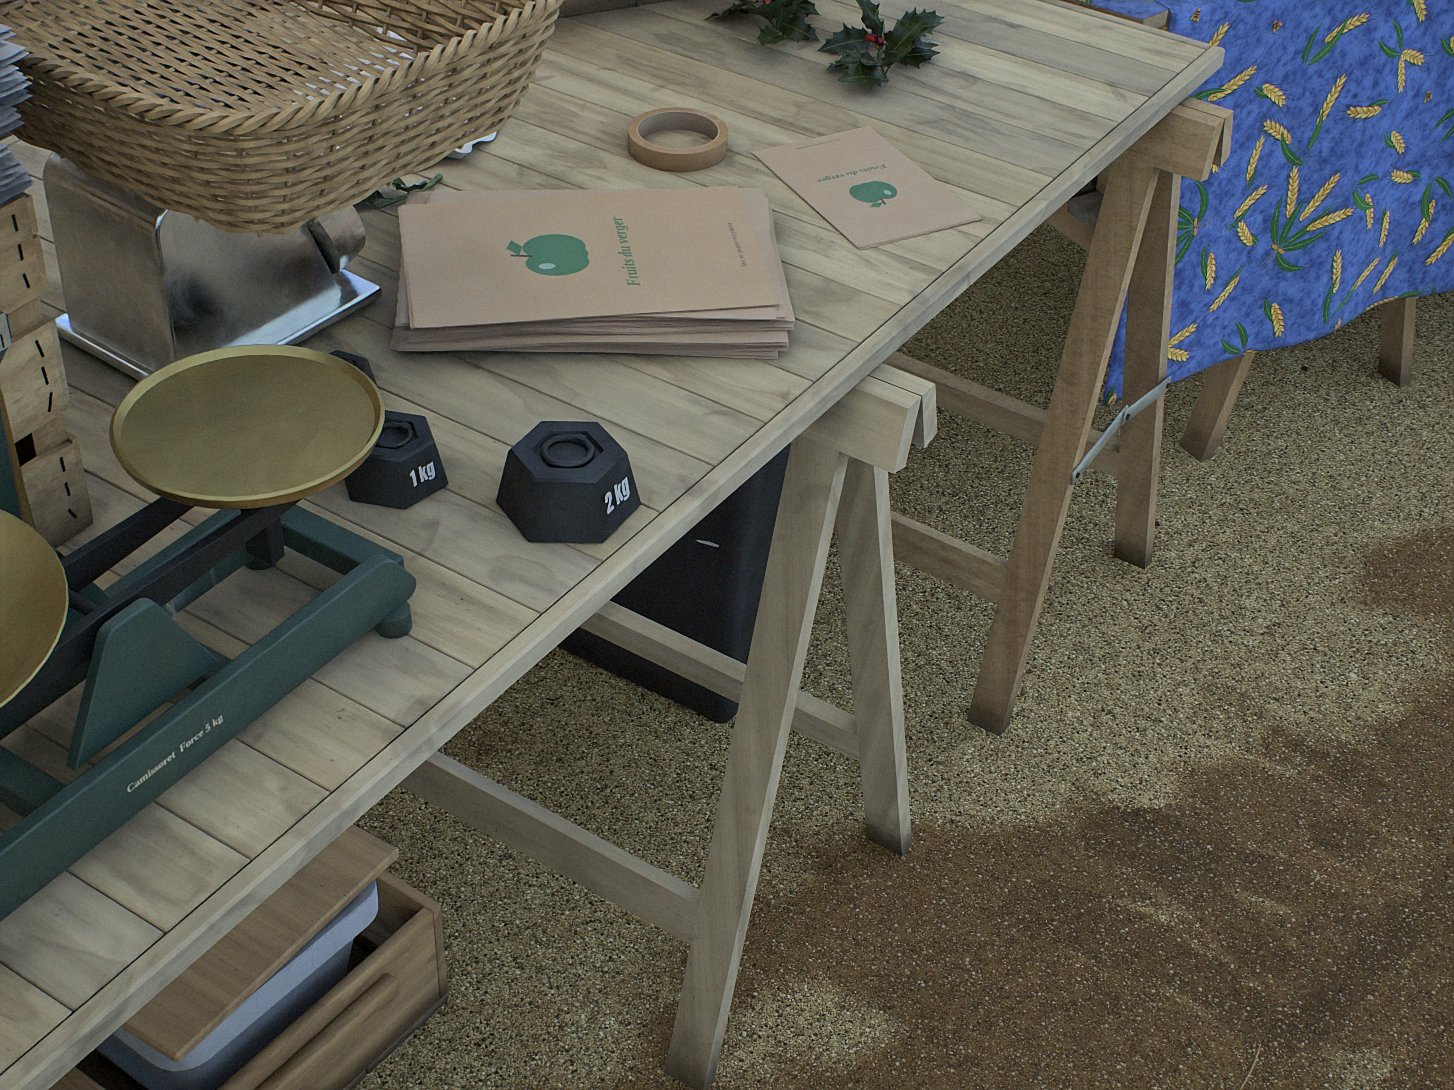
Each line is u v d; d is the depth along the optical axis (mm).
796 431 1651
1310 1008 2159
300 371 1365
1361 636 2631
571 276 1732
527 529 1505
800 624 1818
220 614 1435
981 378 3062
